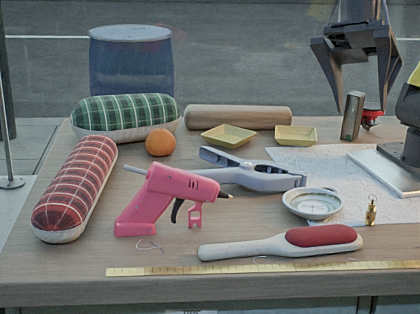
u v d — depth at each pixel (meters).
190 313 0.805
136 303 0.766
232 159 1.043
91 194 0.876
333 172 1.078
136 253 0.807
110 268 0.769
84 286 0.748
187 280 0.757
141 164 1.094
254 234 0.862
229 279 0.762
